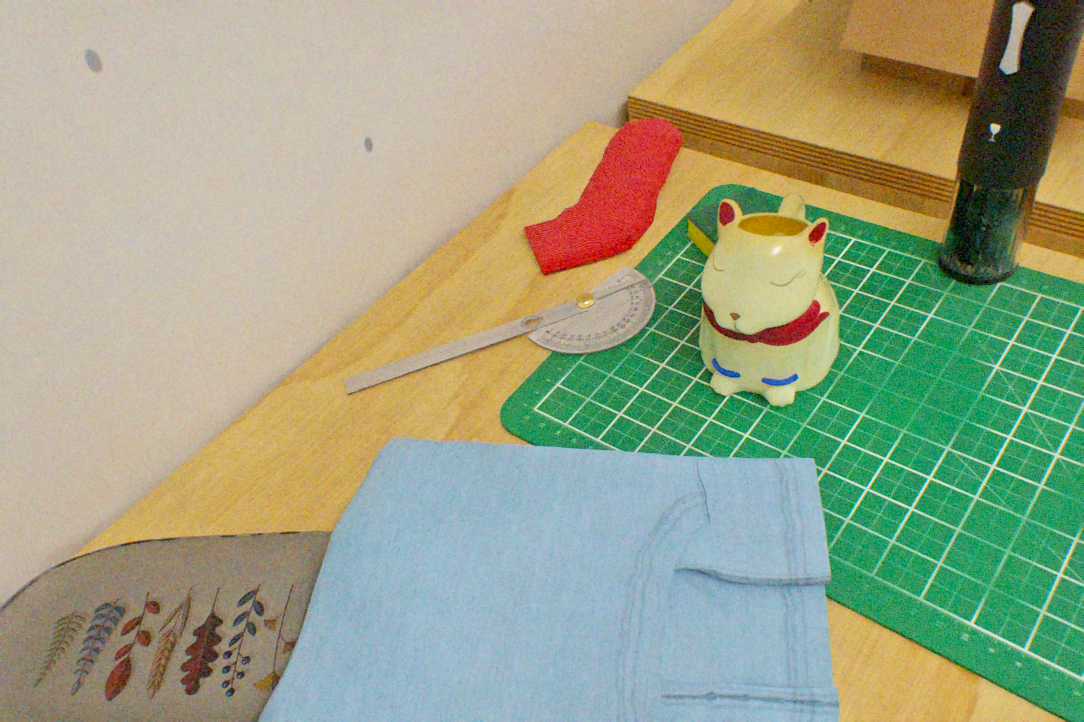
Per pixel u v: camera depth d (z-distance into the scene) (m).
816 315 0.579
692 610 0.523
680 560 0.536
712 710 0.477
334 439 0.646
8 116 0.492
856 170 0.806
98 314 0.570
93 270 0.557
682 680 0.496
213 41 0.566
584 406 0.634
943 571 0.521
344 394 0.674
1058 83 0.565
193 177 0.587
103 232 0.554
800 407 0.612
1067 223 0.726
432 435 0.637
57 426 0.575
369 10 0.649
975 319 0.647
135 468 0.631
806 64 0.903
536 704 0.487
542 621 0.521
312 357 0.705
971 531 0.536
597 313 0.693
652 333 0.675
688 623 0.518
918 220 0.729
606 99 0.916
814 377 0.617
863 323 0.657
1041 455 0.566
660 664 0.499
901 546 0.535
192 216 0.596
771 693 0.478
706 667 0.499
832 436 0.593
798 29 0.949
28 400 0.555
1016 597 0.507
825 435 0.594
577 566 0.541
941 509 0.548
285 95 0.619
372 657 0.497
